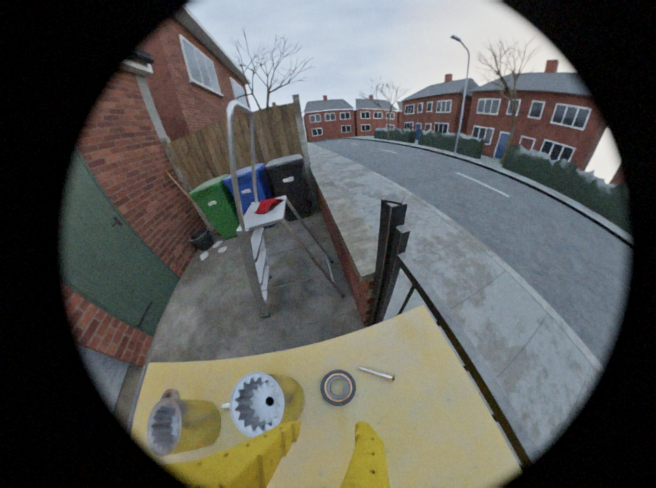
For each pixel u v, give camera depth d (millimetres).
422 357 126
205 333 921
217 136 1477
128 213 781
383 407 96
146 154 949
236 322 1021
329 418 92
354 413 94
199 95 2105
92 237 427
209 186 1377
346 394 104
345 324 1008
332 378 115
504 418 95
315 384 116
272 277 1380
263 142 1768
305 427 85
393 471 53
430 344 134
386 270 481
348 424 87
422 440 69
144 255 940
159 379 90
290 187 1784
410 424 81
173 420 53
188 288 1285
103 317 413
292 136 1853
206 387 100
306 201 2000
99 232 489
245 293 1244
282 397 75
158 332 849
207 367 117
